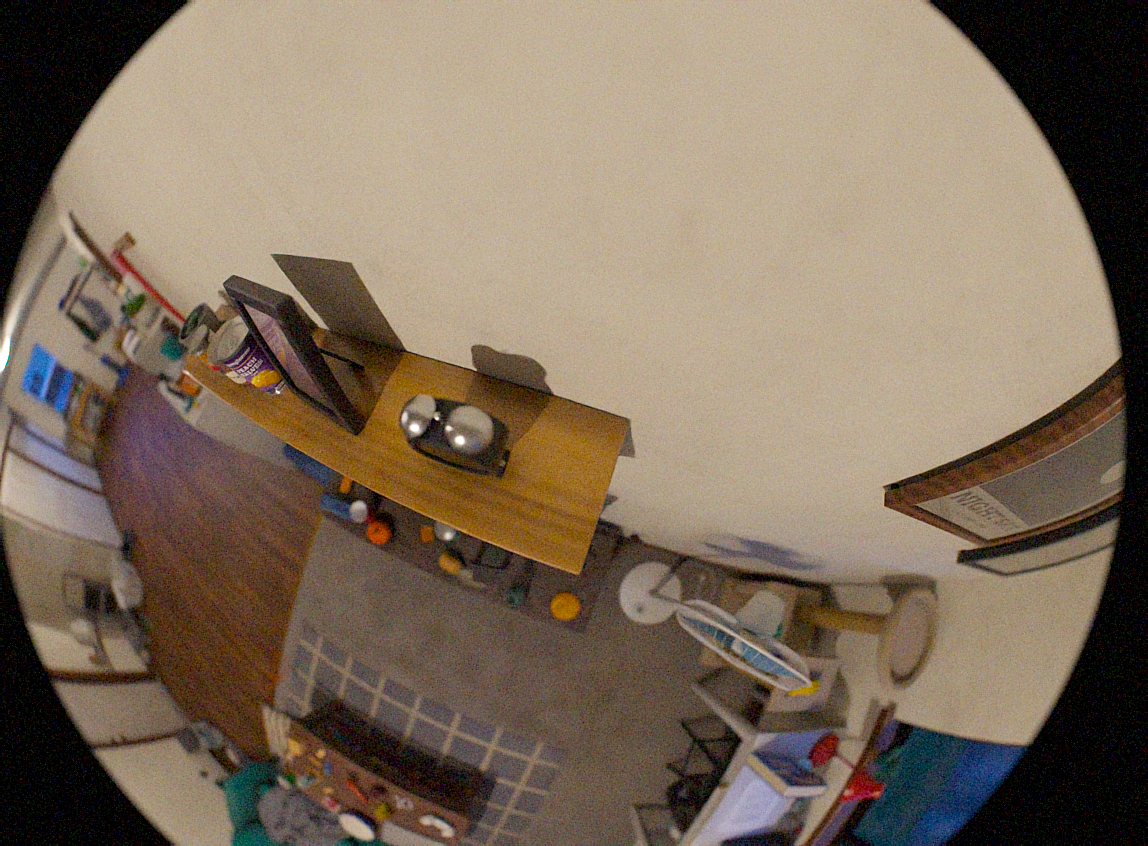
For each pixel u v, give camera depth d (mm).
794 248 128
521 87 98
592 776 1196
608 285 206
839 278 127
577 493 349
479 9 60
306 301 365
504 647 1483
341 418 339
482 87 100
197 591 1428
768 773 547
